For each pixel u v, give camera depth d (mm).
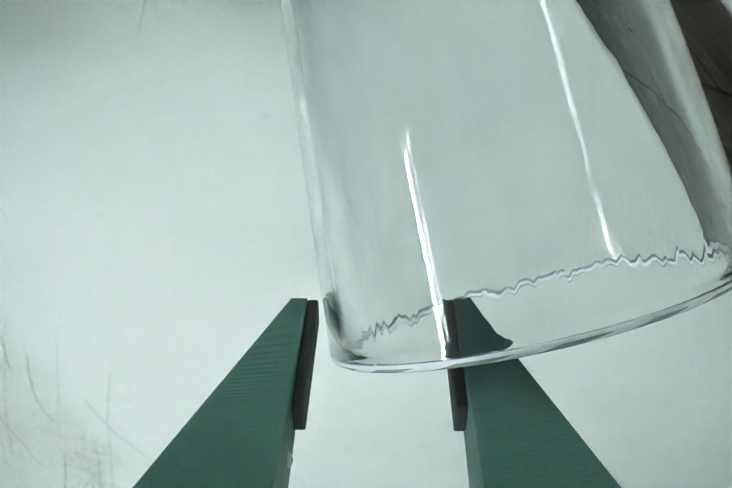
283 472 114
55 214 317
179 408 335
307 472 338
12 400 346
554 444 111
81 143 307
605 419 315
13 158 312
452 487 332
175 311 323
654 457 318
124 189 311
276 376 128
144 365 332
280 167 301
